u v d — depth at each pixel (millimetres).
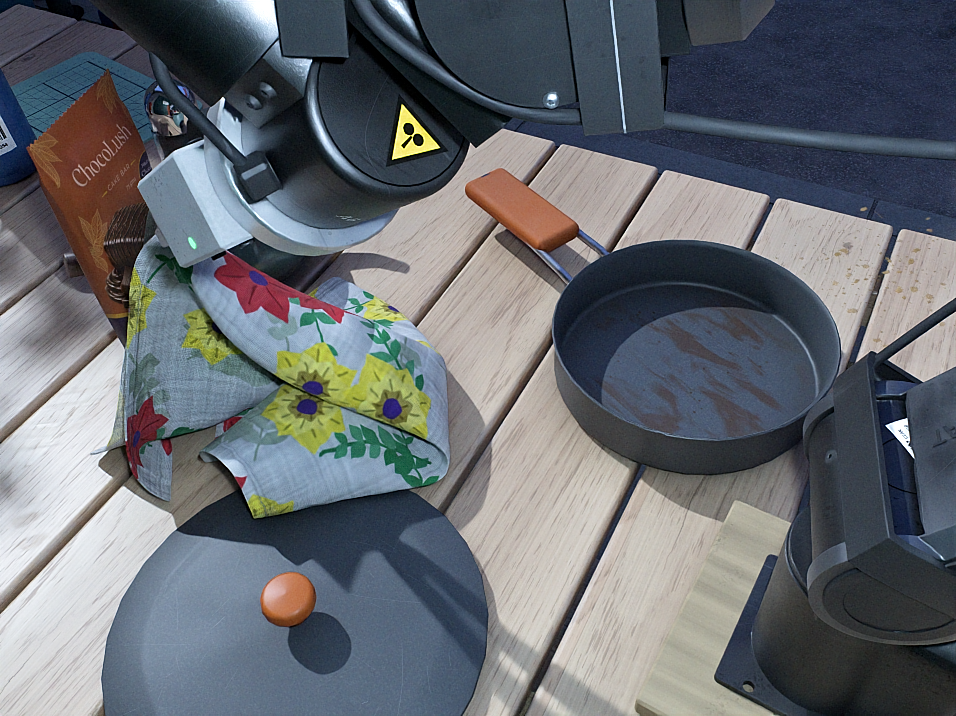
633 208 715
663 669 442
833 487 346
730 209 705
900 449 340
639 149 1973
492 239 692
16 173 760
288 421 506
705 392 574
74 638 481
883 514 309
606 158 758
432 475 533
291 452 494
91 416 586
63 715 453
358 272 672
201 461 557
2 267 692
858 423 344
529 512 522
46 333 640
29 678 467
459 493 534
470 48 218
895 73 2145
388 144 259
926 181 1858
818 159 1926
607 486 533
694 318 619
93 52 912
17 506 540
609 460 545
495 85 224
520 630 473
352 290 645
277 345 489
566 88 220
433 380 541
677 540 506
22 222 729
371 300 636
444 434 529
